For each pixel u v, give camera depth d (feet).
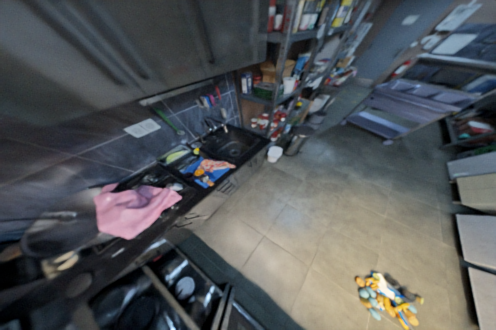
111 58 0.923
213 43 1.375
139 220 1.806
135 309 2.076
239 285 3.369
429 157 6.353
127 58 0.978
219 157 2.964
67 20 0.715
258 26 1.651
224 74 2.683
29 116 0.824
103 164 2.064
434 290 3.293
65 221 1.604
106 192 1.808
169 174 2.620
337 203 4.825
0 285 1.546
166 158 2.878
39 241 1.470
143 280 2.314
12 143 1.297
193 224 3.302
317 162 6.167
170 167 2.770
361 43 10.247
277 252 3.834
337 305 3.130
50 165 1.611
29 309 1.454
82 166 1.870
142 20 0.913
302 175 5.671
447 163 6.032
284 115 4.687
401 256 3.759
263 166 6.018
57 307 1.463
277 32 2.089
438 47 8.609
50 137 1.460
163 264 3.029
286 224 4.346
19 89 0.741
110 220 1.603
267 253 3.819
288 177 5.604
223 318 2.397
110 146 1.972
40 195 1.728
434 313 3.040
